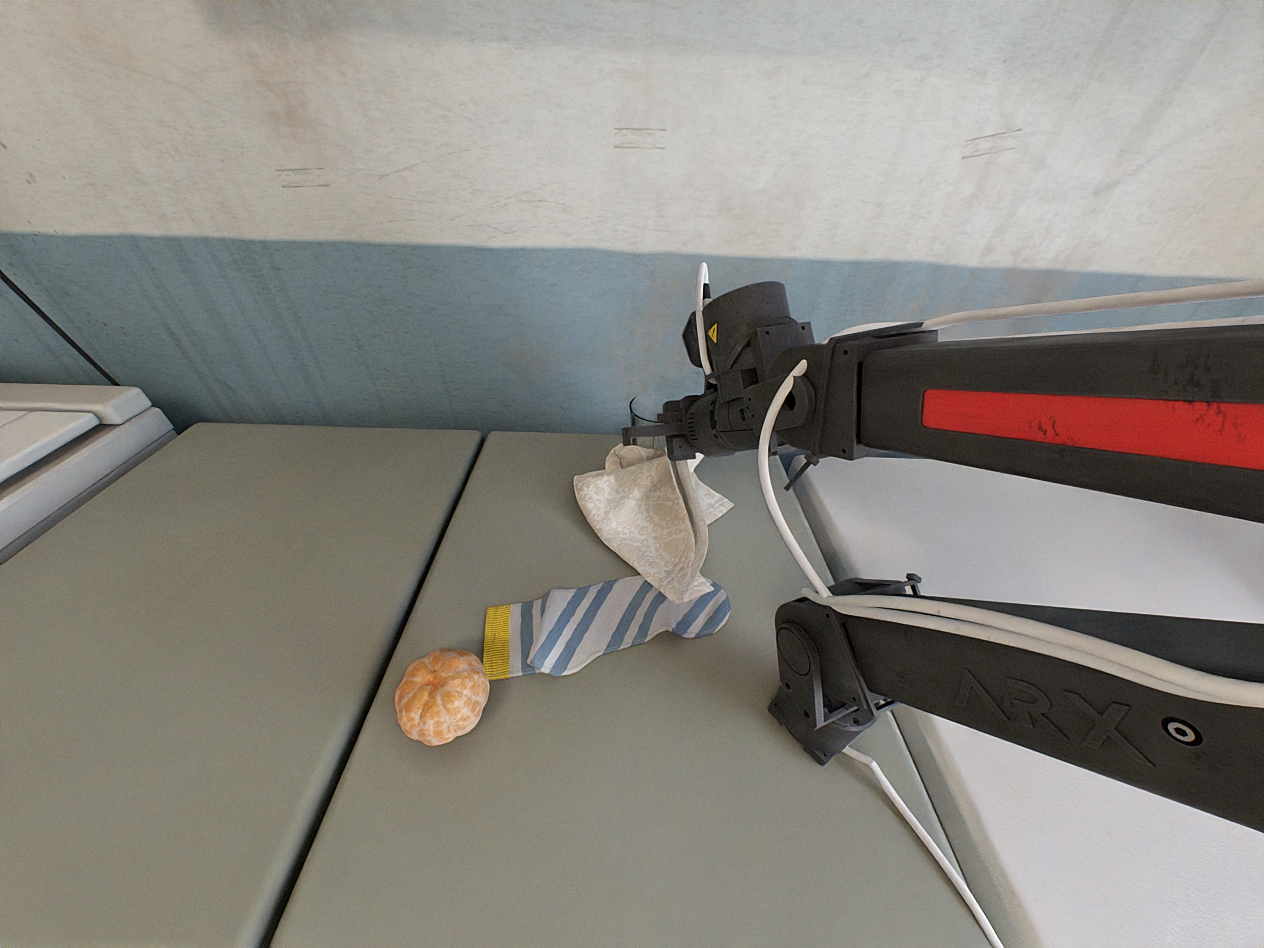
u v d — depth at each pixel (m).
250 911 0.255
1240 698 0.105
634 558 0.456
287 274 0.569
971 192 0.503
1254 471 0.106
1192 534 0.569
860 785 0.316
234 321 0.611
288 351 0.641
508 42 0.424
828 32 0.417
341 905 0.259
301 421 0.724
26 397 0.575
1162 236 0.531
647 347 0.634
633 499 0.500
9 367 0.660
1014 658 0.170
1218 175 0.489
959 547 0.538
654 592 0.433
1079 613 0.178
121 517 0.491
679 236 0.537
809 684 0.277
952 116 0.458
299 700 0.348
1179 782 0.131
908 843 0.290
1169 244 0.537
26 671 0.356
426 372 0.663
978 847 0.319
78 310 0.601
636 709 0.352
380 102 0.454
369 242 0.543
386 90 0.448
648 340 0.627
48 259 0.557
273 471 0.562
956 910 0.266
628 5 0.407
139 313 0.604
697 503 0.478
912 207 0.514
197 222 0.529
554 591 0.422
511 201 0.513
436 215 0.523
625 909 0.262
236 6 0.407
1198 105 0.448
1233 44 0.417
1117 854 0.310
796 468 0.667
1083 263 0.553
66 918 0.249
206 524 0.488
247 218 0.526
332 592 0.426
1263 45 0.417
